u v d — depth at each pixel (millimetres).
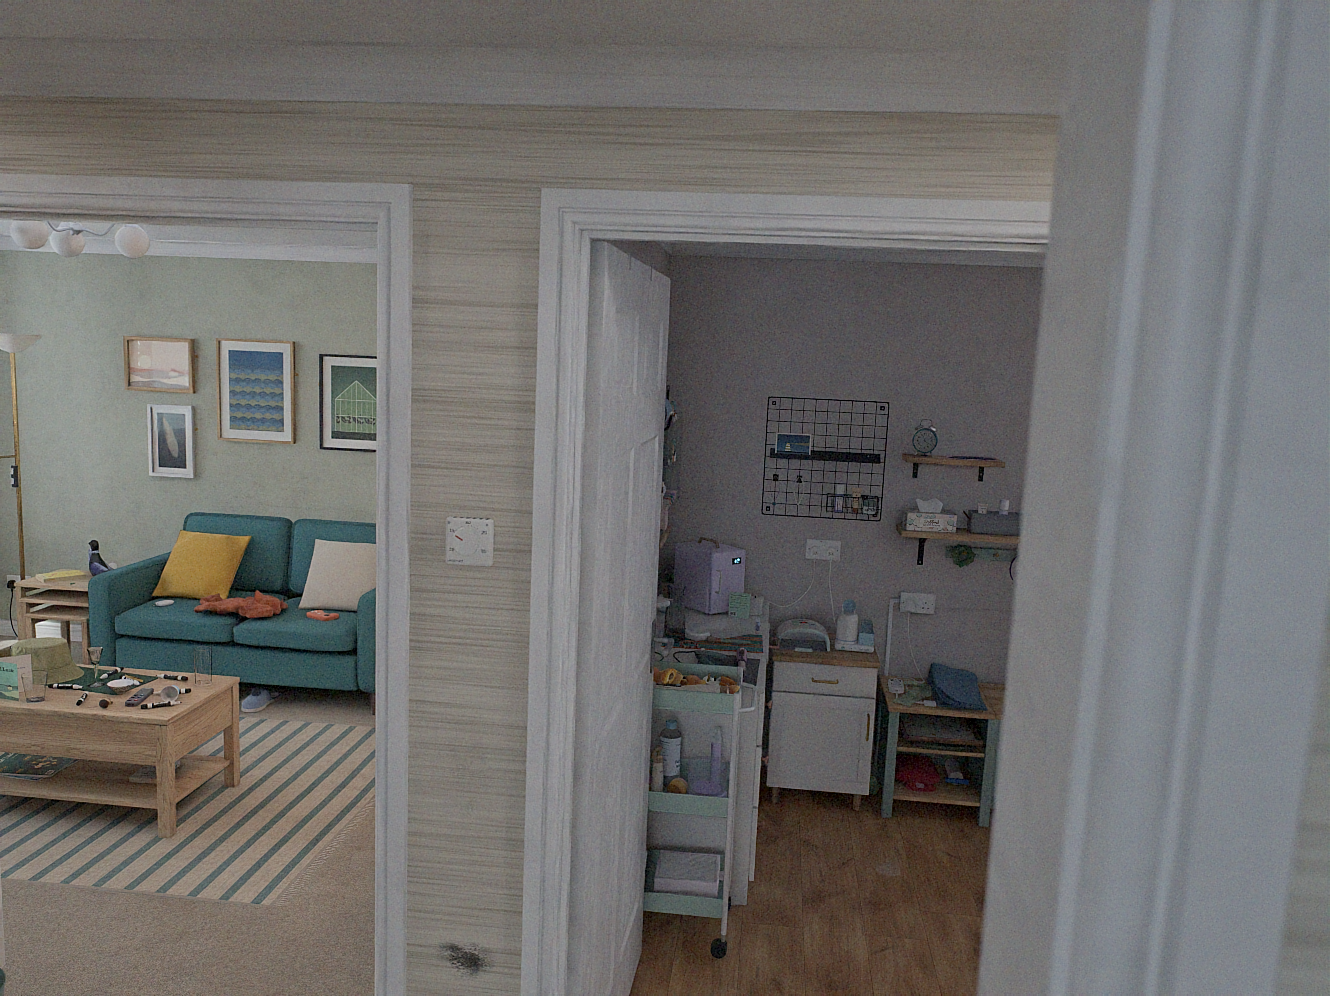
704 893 3213
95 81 1866
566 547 1900
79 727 3762
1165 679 320
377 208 1838
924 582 4481
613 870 2549
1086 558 339
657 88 1757
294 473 5838
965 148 1729
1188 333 305
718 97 1752
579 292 1862
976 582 4456
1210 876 325
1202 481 314
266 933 3208
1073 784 342
